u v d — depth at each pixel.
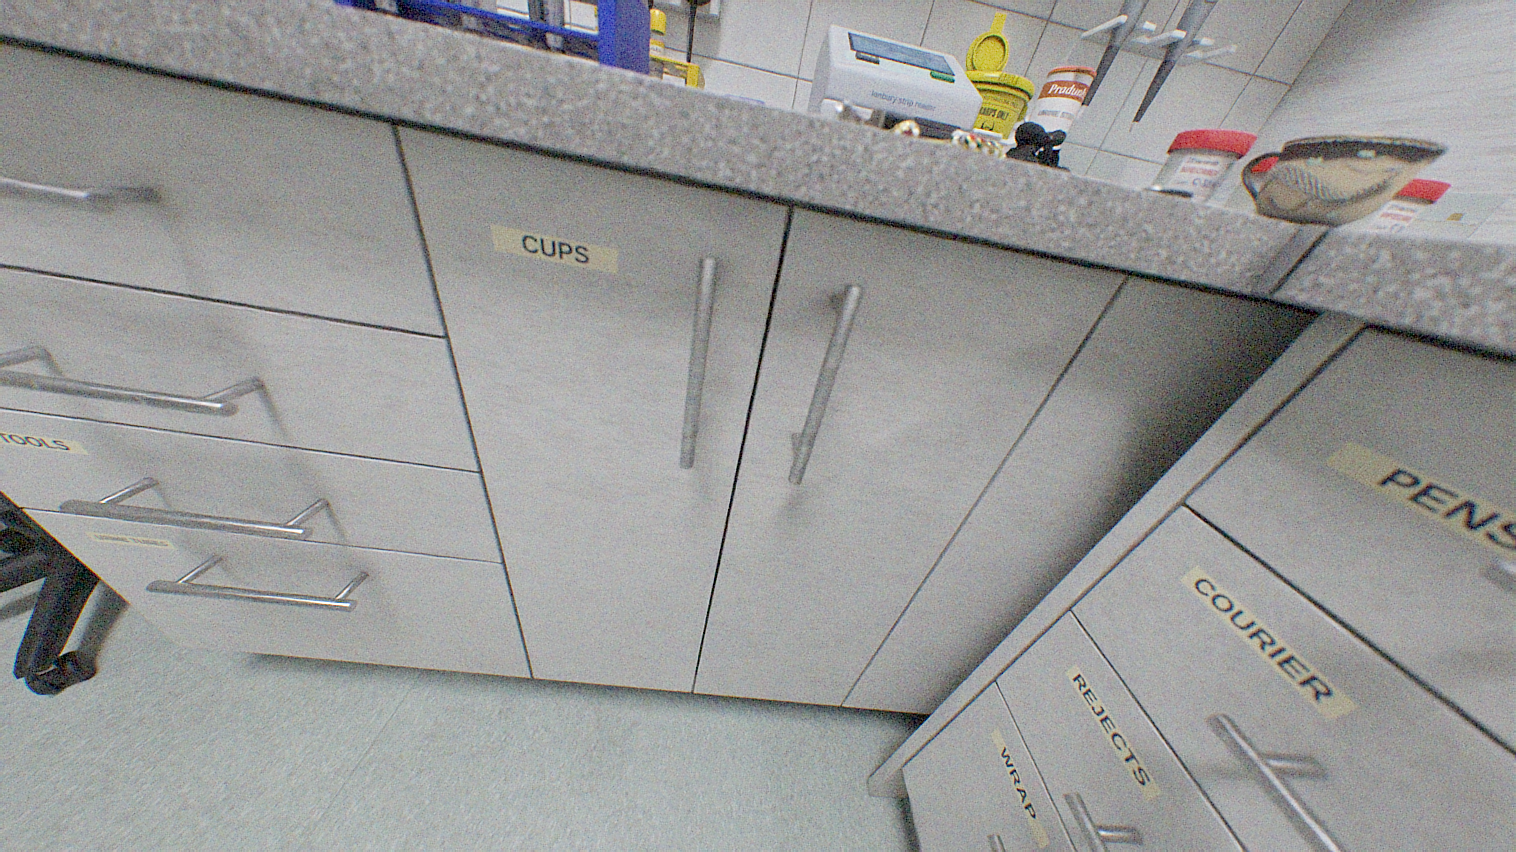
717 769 0.644
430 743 0.609
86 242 0.263
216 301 0.288
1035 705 0.375
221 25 0.177
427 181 0.243
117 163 0.239
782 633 0.514
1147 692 0.287
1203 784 0.250
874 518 0.398
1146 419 0.332
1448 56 0.524
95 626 0.658
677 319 0.289
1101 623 0.327
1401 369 0.201
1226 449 0.265
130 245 0.264
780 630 0.510
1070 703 0.342
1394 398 0.202
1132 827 0.281
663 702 0.711
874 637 0.517
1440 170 0.515
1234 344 0.296
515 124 0.195
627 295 0.280
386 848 0.516
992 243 0.278
